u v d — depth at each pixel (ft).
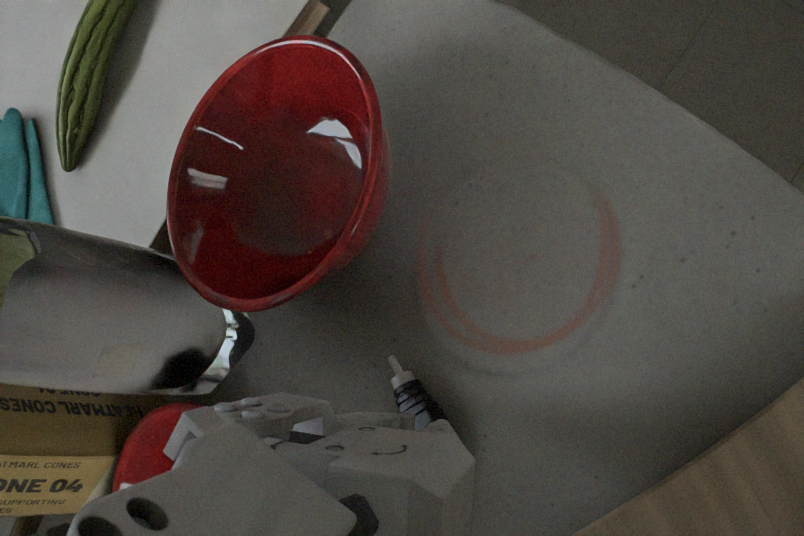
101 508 0.257
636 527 0.669
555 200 0.839
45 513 0.952
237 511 0.316
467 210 0.906
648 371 0.737
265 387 1.049
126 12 1.370
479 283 0.878
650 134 0.781
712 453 0.640
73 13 1.639
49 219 1.429
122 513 0.262
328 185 0.982
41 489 0.895
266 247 1.002
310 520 0.345
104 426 0.997
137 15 1.413
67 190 1.436
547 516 0.769
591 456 0.755
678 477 0.656
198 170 1.005
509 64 0.908
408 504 0.423
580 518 0.746
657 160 0.772
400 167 0.979
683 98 3.606
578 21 4.061
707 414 0.688
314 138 1.007
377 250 0.976
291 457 0.476
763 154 3.293
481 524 0.814
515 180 0.875
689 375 0.708
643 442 0.723
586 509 0.744
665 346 0.731
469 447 0.844
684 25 3.653
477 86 0.931
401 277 0.945
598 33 3.971
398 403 0.865
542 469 0.785
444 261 0.912
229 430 0.385
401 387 0.865
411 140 0.976
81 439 0.937
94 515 0.250
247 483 0.345
